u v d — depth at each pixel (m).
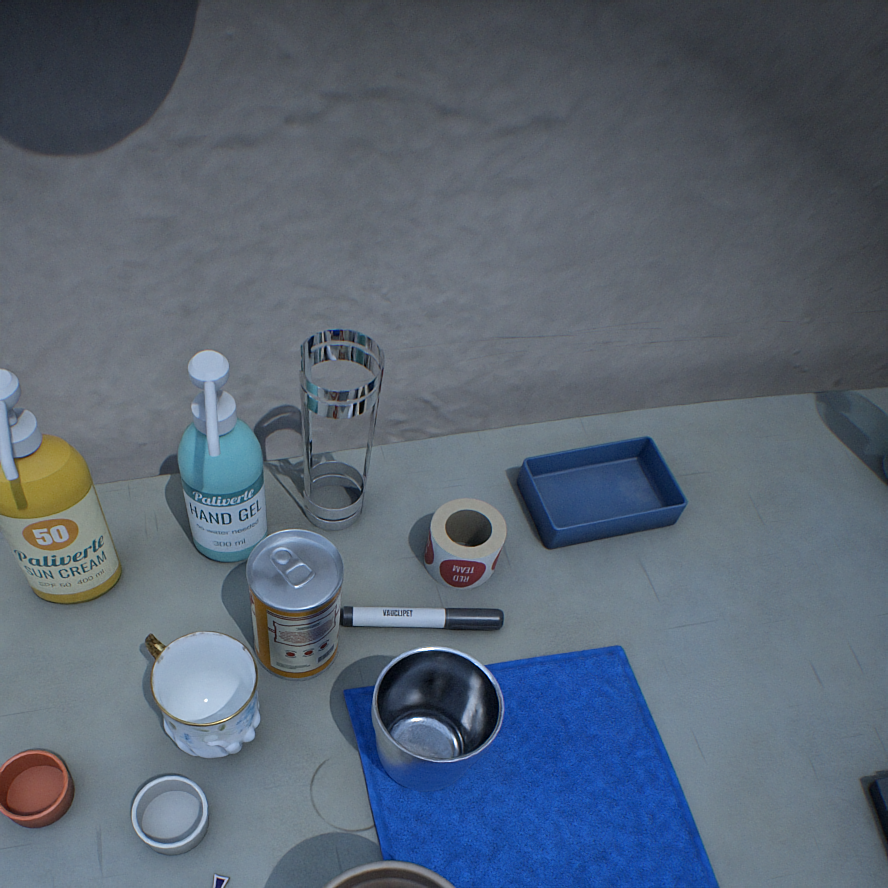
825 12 0.566
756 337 0.825
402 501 0.779
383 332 0.749
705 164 0.640
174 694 0.652
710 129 0.614
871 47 0.593
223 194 0.609
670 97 0.587
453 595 0.731
